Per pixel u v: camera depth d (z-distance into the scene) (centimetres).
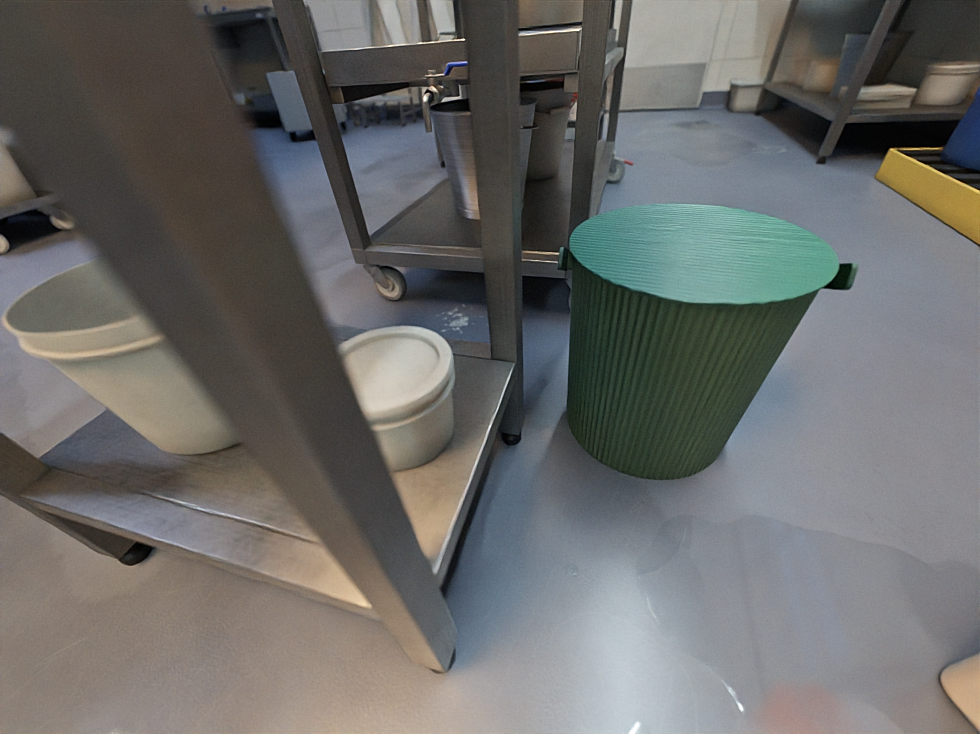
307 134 362.5
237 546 37.1
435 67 71.8
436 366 39.7
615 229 54.8
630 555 53.7
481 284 116.6
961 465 61.0
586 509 59.3
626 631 47.0
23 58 7.8
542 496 61.5
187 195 10.0
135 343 34.7
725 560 52.4
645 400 51.4
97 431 50.2
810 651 44.4
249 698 44.3
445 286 117.1
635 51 318.7
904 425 67.5
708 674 43.4
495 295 49.2
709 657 44.5
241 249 11.7
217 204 10.8
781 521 56.0
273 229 12.7
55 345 33.5
